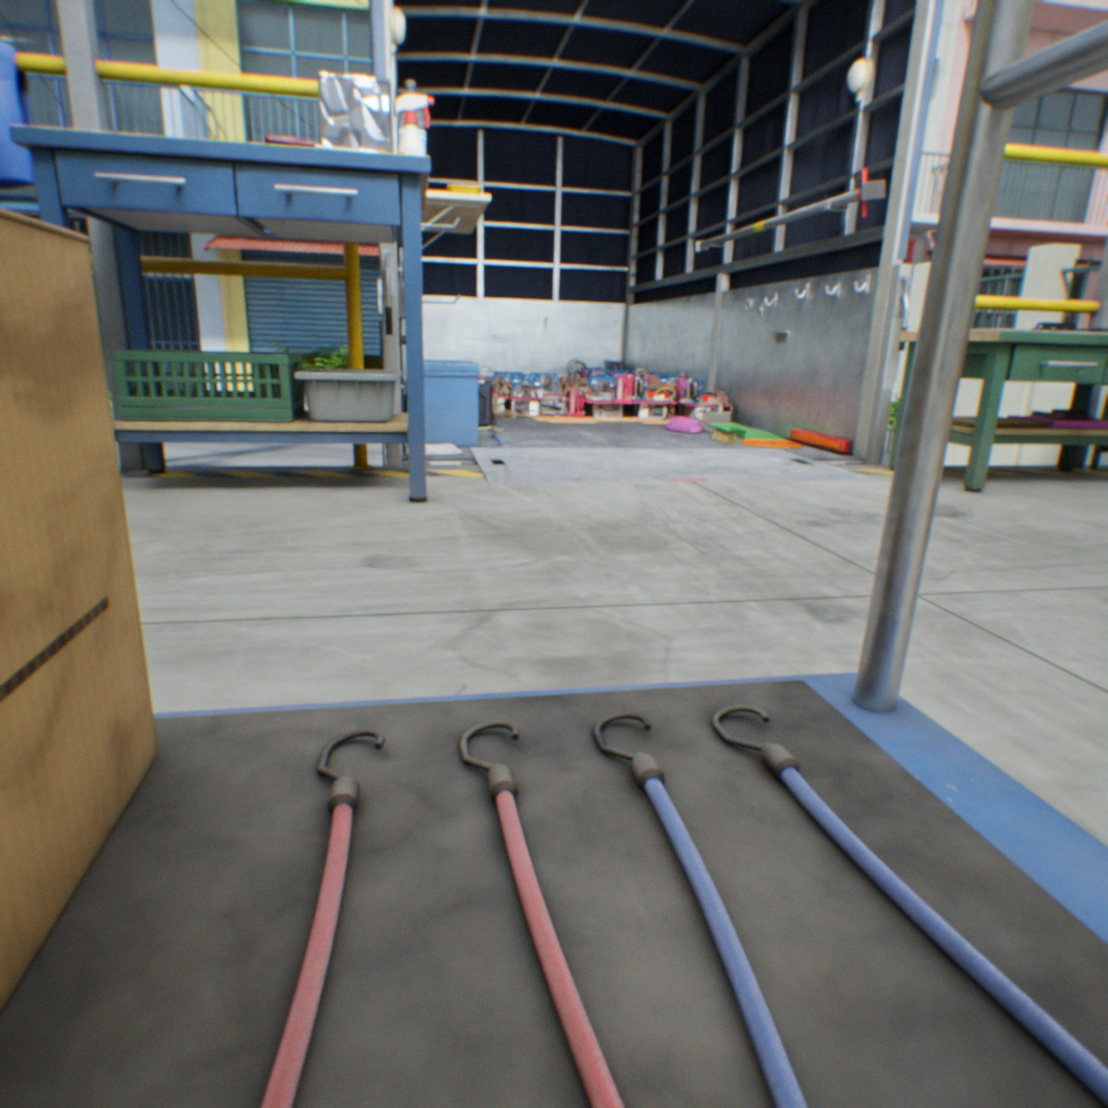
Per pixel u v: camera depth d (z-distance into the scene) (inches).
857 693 17.75
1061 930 10.74
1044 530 66.60
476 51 154.15
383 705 16.72
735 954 9.74
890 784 14.25
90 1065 8.34
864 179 102.21
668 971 9.83
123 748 12.67
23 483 9.61
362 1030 8.86
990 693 34.00
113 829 12.29
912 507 16.11
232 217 62.83
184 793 13.31
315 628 39.19
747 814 13.19
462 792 13.59
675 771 14.47
